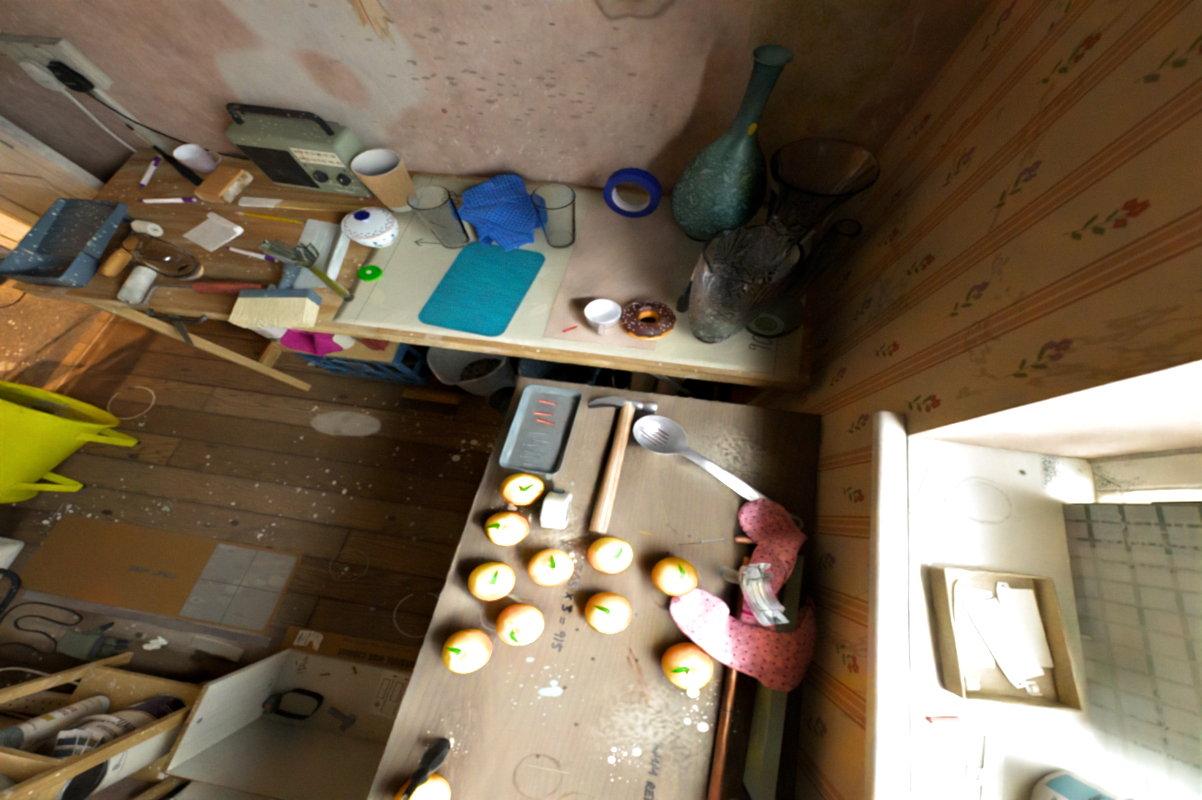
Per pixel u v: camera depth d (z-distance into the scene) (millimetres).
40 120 996
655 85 700
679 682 531
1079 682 397
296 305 783
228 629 1333
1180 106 290
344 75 766
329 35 699
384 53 715
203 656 1308
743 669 549
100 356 1724
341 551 1411
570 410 724
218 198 919
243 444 1563
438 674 588
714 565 629
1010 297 393
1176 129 289
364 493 1481
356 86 784
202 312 840
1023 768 375
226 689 1083
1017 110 441
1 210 1204
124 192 958
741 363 751
